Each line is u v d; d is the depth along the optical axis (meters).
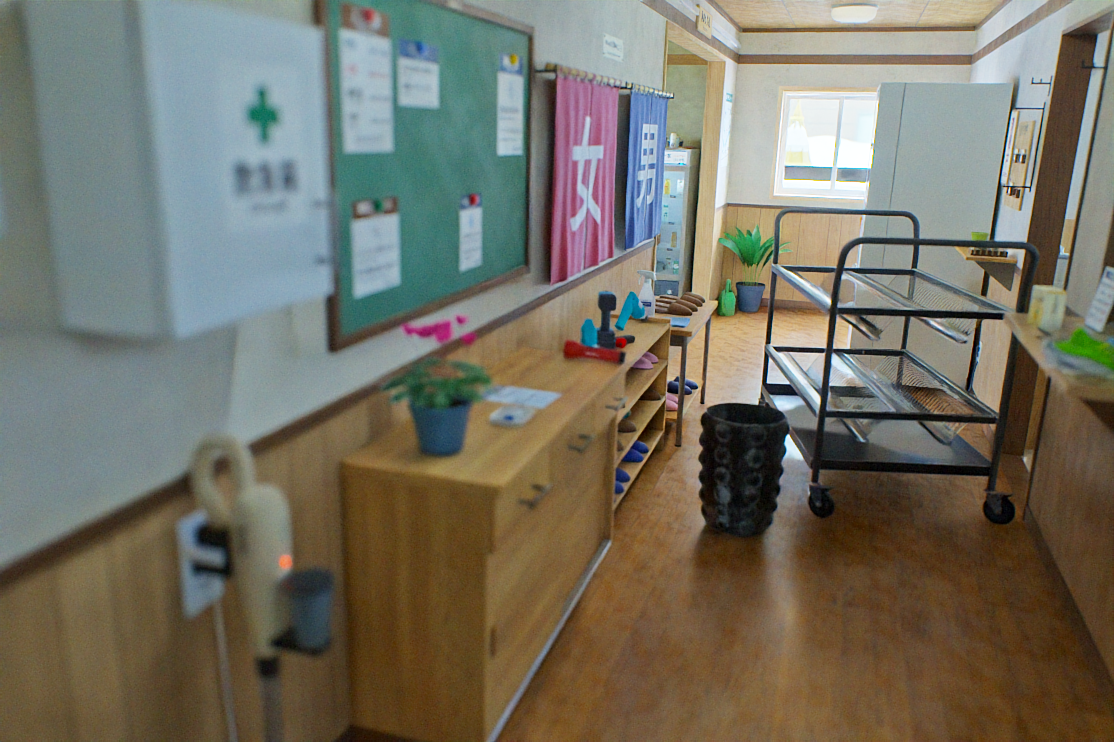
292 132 1.413
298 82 1.415
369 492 2.019
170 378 1.480
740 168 7.983
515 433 2.242
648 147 4.747
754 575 3.172
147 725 1.517
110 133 1.155
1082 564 2.872
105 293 1.221
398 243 2.161
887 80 7.457
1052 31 4.261
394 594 2.068
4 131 1.147
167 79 1.149
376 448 2.110
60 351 1.264
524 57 2.835
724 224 8.088
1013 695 2.533
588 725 2.346
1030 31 4.830
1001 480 4.139
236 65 1.271
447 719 2.110
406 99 2.124
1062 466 3.230
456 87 2.381
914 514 3.732
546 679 2.537
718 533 3.498
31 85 1.174
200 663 1.633
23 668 1.263
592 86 3.414
